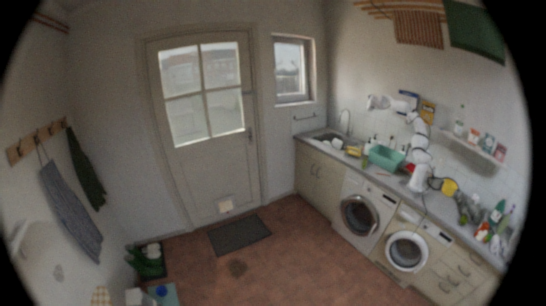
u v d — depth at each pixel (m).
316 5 1.459
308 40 1.736
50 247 0.283
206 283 1.279
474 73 0.386
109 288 0.659
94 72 0.810
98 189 0.965
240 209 2.142
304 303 1.062
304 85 1.982
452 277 0.412
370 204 1.223
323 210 2.005
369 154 1.338
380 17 0.800
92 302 0.297
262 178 2.086
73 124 0.838
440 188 0.838
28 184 0.239
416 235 0.806
